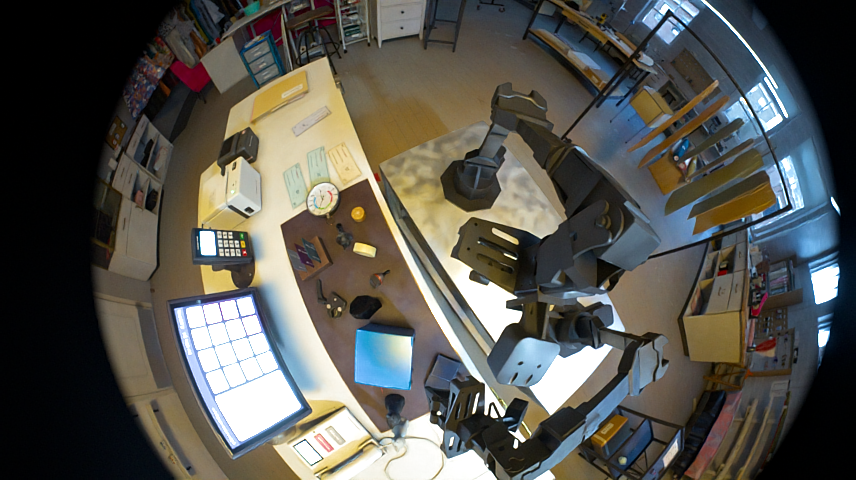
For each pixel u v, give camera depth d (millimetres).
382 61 1703
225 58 865
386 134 1471
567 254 132
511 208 765
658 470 427
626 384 242
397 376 368
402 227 1183
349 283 501
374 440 378
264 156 523
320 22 1650
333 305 460
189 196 938
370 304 461
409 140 1491
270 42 845
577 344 601
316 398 397
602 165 1860
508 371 147
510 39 2306
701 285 1690
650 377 258
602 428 1037
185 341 127
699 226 849
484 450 183
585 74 2007
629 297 1539
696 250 2041
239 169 378
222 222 388
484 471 417
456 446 234
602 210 113
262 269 449
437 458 412
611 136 2066
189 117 1025
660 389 1383
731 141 1838
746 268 996
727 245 1581
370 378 356
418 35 1954
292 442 269
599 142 1960
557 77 2188
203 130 1088
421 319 515
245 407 174
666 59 2252
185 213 897
